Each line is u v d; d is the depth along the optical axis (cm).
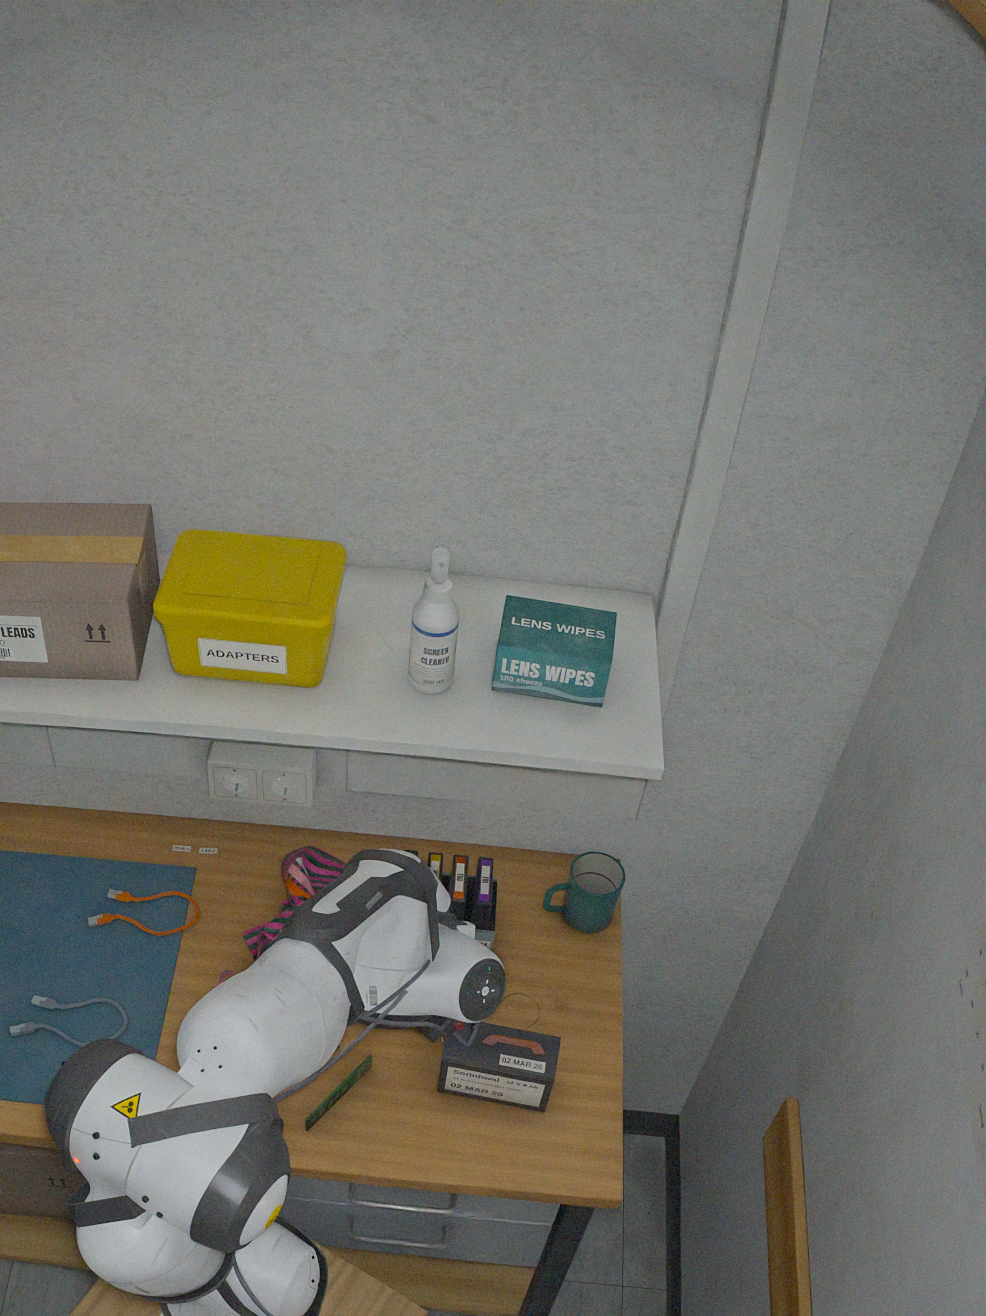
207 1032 109.6
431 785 192.4
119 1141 106.7
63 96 118.6
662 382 138.5
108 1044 111.4
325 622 142.9
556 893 201.7
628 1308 254.2
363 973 138.0
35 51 114.5
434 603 142.2
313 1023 115.3
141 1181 106.7
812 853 191.8
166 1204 106.6
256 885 202.5
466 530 159.1
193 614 144.0
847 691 171.4
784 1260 178.7
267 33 111.6
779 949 205.6
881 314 126.8
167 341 141.9
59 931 197.6
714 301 129.3
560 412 143.6
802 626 163.7
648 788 192.3
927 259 120.4
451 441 148.8
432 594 141.3
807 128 111.6
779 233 118.7
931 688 147.0
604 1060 185.5
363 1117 180.7
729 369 132.5
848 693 171.7
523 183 121.7
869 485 144.8
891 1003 153.3
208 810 208.6
